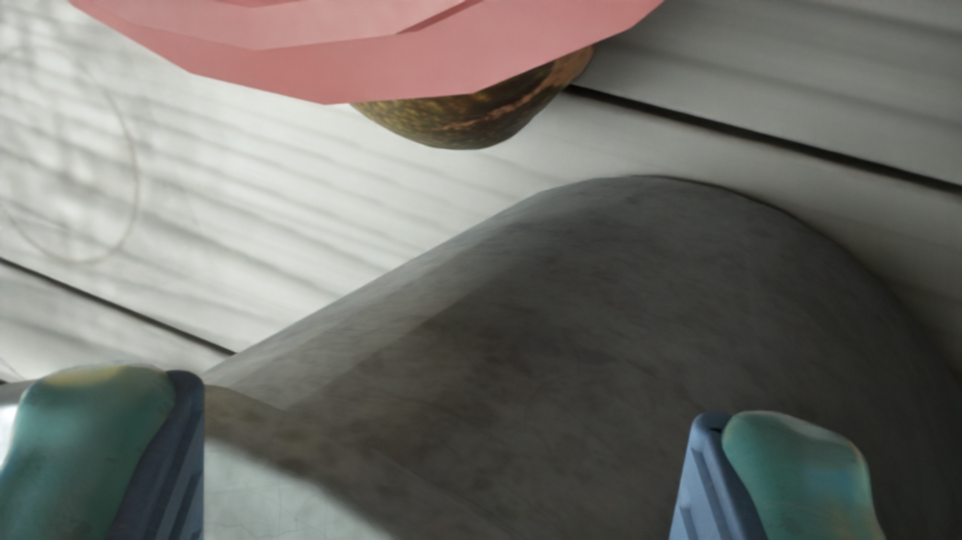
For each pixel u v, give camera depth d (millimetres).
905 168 286
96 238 424
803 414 232
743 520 91
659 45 305
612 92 315
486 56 78
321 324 236
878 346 269
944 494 259
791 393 235
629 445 200
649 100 311
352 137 358
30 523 81
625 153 318
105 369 98
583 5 74
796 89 292
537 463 188
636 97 313
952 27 271
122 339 433
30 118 421
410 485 155
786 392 235
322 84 85
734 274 262
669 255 263
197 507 102
